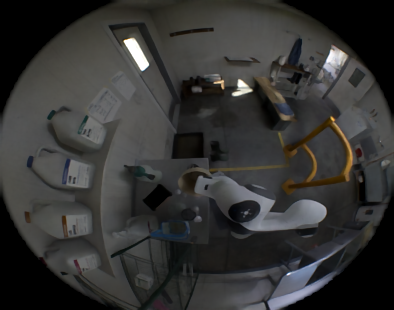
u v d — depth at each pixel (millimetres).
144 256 682
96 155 405
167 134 1681
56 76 160
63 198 277
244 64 1619
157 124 1363
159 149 1409
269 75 1747
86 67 308
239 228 254
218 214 796
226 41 1124
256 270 841
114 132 434
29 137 130
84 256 145
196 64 1726
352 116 860
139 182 874
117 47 436
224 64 1690
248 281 612
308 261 371
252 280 613
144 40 818
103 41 282
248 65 1626
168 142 1711
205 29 880
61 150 307
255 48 1165
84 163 320
